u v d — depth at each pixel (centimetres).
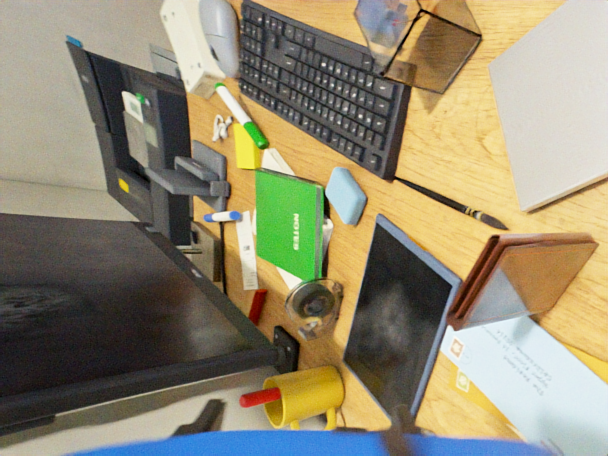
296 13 69.5
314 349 78.0
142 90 112.2
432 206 54.1
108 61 131.5
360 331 66.0
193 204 120.5
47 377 45.0
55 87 155.3
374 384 64.9
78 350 48.7
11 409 42.4
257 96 76.1
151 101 110.2
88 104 138.3
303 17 68.4
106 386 45.0
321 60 63.0
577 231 41.2
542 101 40.3
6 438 69.3
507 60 42.4
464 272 51.7
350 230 66.7
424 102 53.1
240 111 81.1
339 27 62.8
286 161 77.5
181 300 60.9
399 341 59.9
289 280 78.6
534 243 33.7
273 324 88.1
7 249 65.6
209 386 82.3
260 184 79.0
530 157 41.8
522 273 34.9
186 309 59.1
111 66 132.0
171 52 143.9
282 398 65.5
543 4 41.3
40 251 66.5
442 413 56.9
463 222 50.9
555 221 42.7
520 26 43.2
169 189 90.9
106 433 70.3
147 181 137.9
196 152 100.9
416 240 56.8
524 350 45.9
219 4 79.5
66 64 155.1
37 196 149.1
